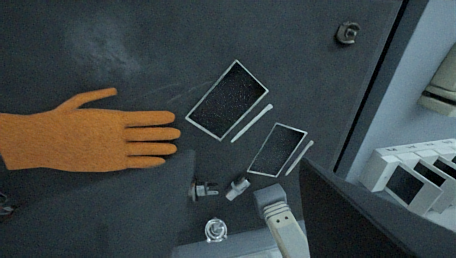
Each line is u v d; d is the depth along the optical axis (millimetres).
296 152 398
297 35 281
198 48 259
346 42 297
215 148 346
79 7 212
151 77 263
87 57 236
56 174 300
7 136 248
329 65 317
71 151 274
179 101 289
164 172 79
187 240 457
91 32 225
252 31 265
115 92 254
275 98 324
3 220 285
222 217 445
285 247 333
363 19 293
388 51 471
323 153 418
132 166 312
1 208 266
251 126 341
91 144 275
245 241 508
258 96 313
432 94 496
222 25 253
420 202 520
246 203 440
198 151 340
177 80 273
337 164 679
